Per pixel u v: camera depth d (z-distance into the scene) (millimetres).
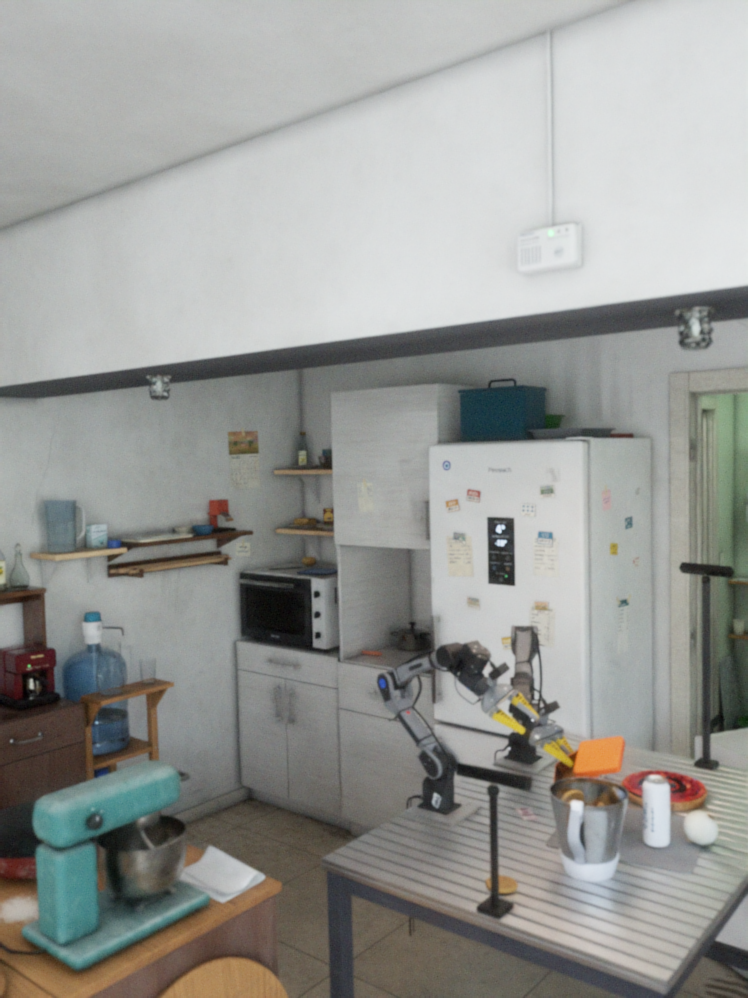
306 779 4311
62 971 1735
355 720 4043
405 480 3778
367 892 2119
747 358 3416
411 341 2141
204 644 4436
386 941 3264
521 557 3295
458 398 3773
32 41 1701
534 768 2755
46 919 1779
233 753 4599
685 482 3583
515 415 3440
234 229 2308
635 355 3700
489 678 2304
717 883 2024
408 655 4147
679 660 3643
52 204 2772
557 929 1849
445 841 2277
